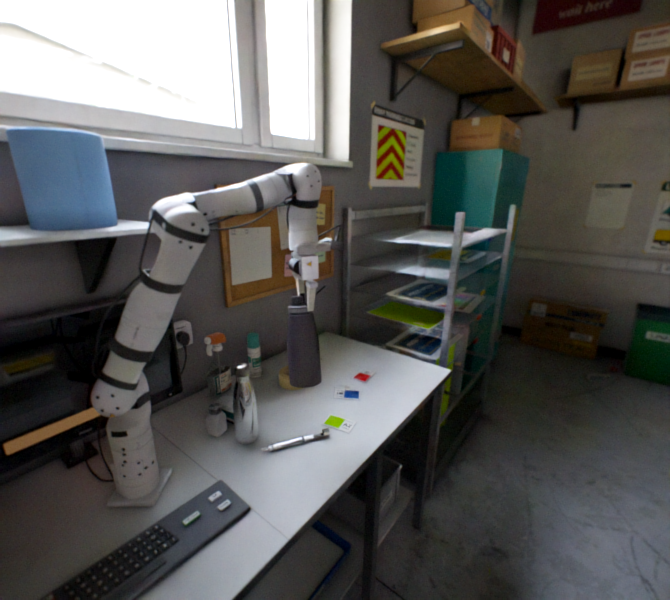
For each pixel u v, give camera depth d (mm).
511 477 2119
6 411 769
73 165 738
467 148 2550
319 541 1529
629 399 2906
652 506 1926
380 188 2114
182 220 660
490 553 1677
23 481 946
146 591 685
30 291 910
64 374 842
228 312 1417
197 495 886
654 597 1497
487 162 2404
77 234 712
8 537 794
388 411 1245
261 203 782
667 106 2969
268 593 1333
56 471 979
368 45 1766
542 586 1538
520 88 2545
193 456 1035
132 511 858
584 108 3300
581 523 1828
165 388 1057
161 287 704
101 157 792
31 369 790
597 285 3566
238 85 1411
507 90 2511
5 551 763
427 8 1918
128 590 674
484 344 3046
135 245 1089
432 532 1779
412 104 2211
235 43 1367
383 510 1633
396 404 1285
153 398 1035
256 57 1456
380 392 1361
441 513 1883
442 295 1898
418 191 2512
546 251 3736
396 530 1789
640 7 2918
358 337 2260
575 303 3721
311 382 950
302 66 1852
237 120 1463
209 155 1190
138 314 716
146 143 1028
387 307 2176
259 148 1570
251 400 1046
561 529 1796
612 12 3025
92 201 778
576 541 1734
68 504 877
